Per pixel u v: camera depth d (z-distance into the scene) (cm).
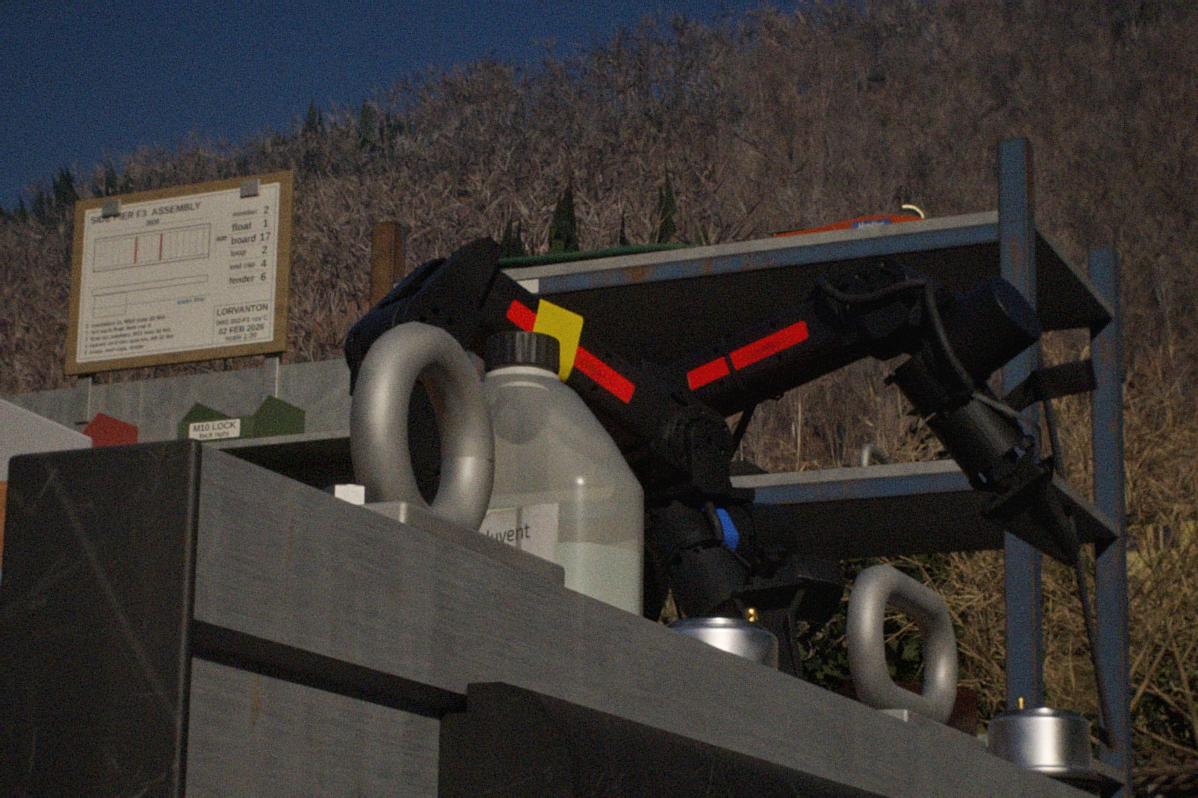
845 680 185.1
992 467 196.6
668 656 79.9
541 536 122.2
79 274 465.5
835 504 353.1
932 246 338.7
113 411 458.4
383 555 63.3
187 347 451.8
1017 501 192.0
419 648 64.7
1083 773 185.0
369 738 63.5
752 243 350.4
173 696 54.6
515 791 65.6
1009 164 336.0
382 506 65.5
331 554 61.0
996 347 192.7
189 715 56.2
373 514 63.0
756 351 206.5
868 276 198.9
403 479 68.3
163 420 453.3
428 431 179.4
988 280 193.3
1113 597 370.7
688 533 191.1
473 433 72.8
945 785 106.8
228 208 453.8
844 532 372.5
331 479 435.7
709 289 368.0
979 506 352.5
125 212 463.6
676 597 190.9
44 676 56.2
